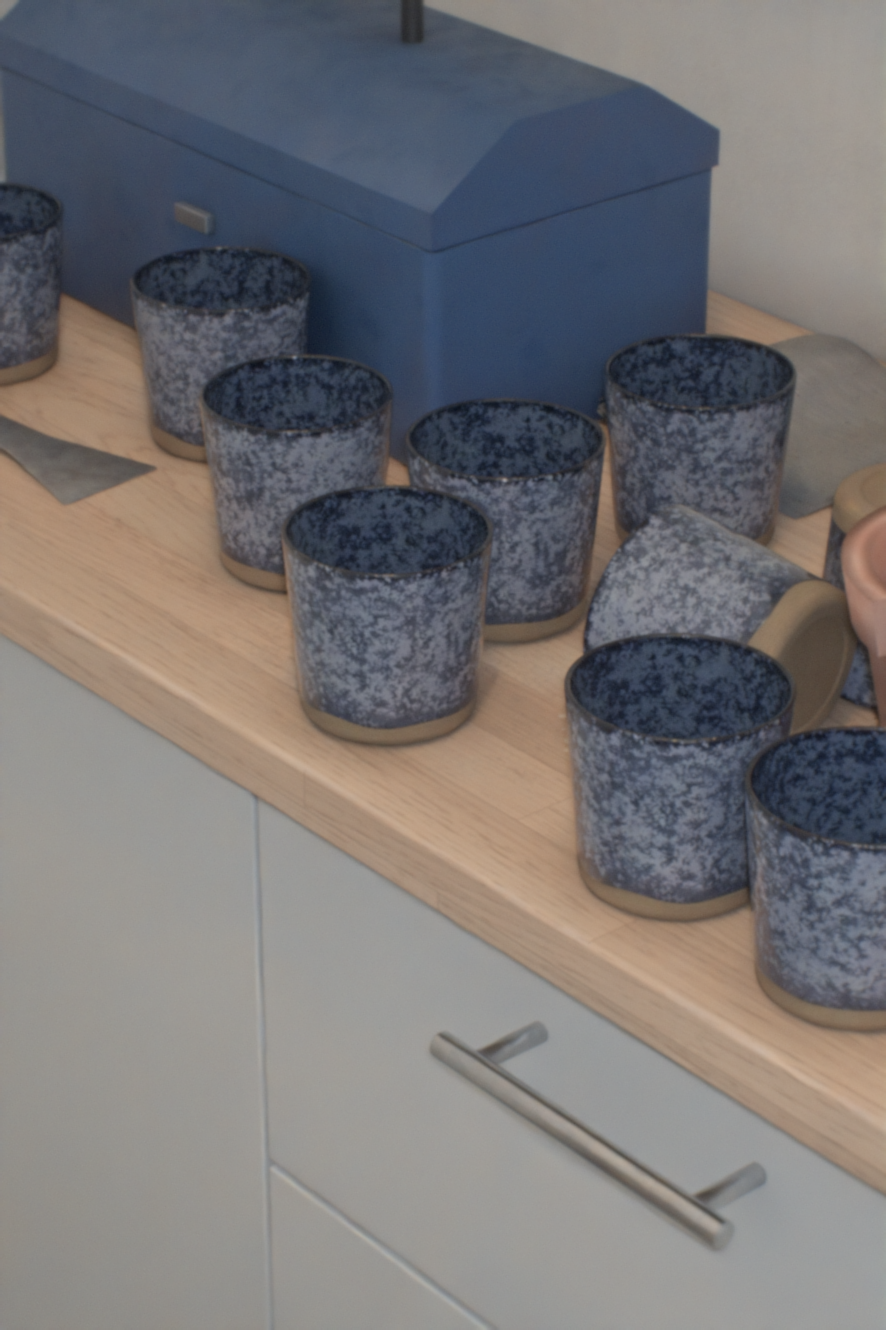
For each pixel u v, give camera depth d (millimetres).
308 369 1621
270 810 1537
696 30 1880
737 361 1640
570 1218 1447
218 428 1559
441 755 1457
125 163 1831
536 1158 1454
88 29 1854
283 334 1693
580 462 1563
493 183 1655
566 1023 1406
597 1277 1445
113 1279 1802
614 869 1333
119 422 1767
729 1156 1347
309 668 1457
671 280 1761
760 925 1274
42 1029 1778
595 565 1618
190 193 1791
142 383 1812
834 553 1484
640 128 1707
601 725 1303
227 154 1754
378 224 1672
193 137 1774
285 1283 1658
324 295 1725
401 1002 1500
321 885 1522
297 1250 1639
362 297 1700
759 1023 1276
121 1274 1793
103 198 1859
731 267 1916
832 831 1313
